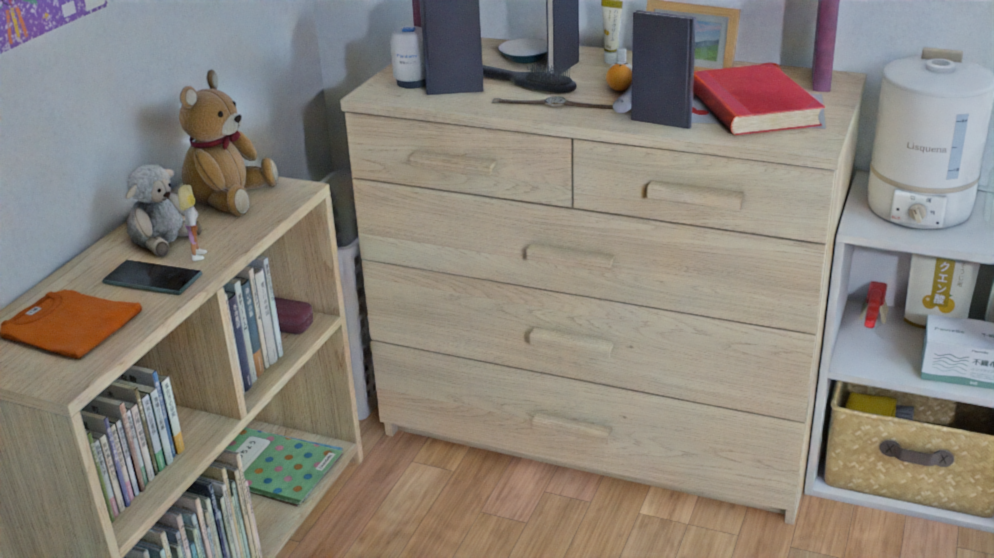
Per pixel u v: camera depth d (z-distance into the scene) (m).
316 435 2.556
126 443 1.849
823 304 2.130
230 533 2.086
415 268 2.351
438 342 2.422
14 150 1.852
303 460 2.465
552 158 2.104
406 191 2.263
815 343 2.104
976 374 2.170
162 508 1.872
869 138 2.316
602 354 2.242
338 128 2.796
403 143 2.210
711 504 2.398
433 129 2.170
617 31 2.299
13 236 1.881
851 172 2.302
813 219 1.971
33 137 1.888
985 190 2.227
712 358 2.186
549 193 2.143
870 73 2.252
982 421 2.468
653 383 2.266
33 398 1.640
